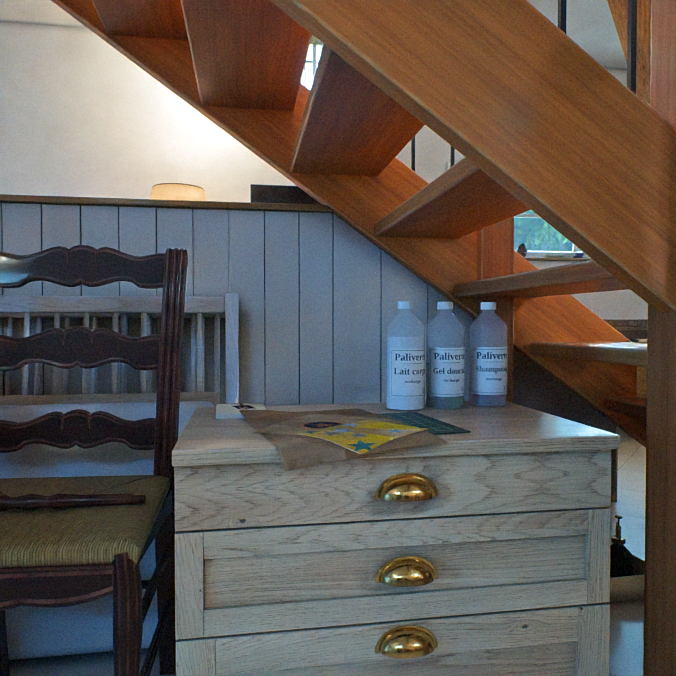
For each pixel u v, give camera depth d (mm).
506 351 1287
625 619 1533
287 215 1736
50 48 3772
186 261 1294
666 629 1003
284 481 891
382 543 919
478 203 1265
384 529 919
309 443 883
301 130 1359
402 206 1440
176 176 3918
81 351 1250
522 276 1358
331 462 903
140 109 3871
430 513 931
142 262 1280
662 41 1007
